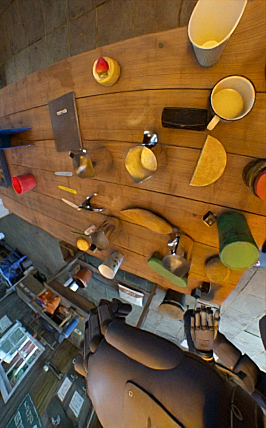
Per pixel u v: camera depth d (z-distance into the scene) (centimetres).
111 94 41.6
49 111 53.6
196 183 38.2
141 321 123.4
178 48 29.2
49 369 228.3
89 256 228.4
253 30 22.8
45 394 203.3
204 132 34.8
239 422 5.4
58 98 49.3
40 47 127.3
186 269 42.2
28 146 70.3
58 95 50.2
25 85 55.9
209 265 43.4
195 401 6.1
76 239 80.5
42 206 85.0
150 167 45.2
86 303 138.6
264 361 149.4
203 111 28.8
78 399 200.0
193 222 45.5
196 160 38.4
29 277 372.6
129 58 35.0
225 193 37.8
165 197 46.8
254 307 128.0
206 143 33.1
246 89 23.6
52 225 87.8
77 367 12.8
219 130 33.0
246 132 30.2
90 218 67.7
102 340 10.3
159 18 79.1
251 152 31.2
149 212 48.5
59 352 254.8
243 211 37.2
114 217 59.4
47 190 76.0
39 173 73.9
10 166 87.9
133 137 44.1
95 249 71.0
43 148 65.1
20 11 121.7
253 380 39.1
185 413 6.0
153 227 47.0
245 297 129.2
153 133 36.7
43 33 119.4
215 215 39.6
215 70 28.0
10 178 92.5
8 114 69.4
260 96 26.0
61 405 195.3
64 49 117.2
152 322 227.8
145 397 6.8
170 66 31.8
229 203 38.2
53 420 185.4
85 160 50.0
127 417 6.9
